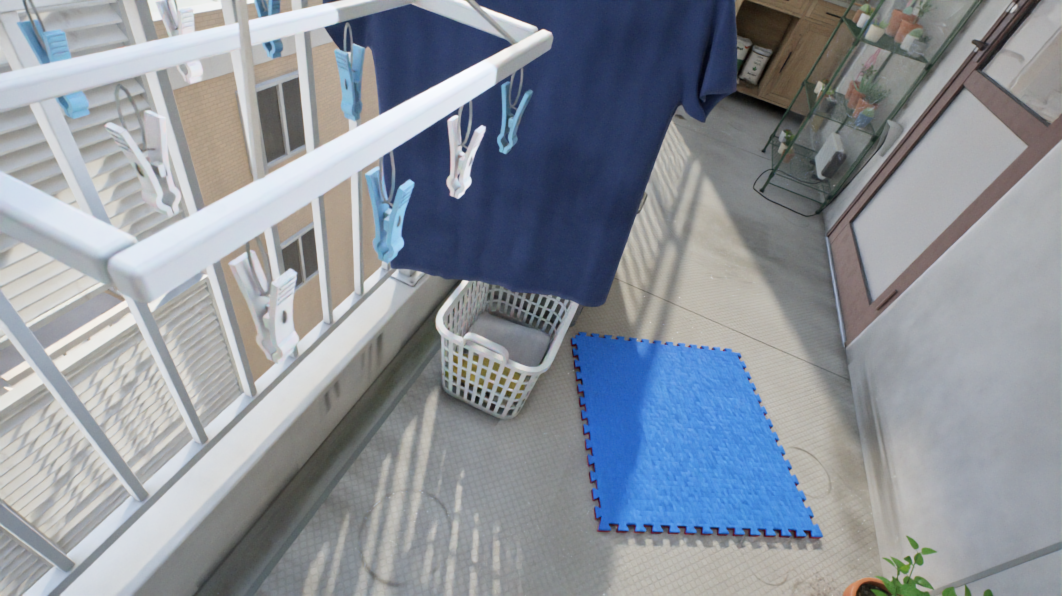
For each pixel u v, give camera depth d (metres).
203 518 0.860
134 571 0.784
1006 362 1.191
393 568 1.038
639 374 1.568
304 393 1.071
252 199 0.180
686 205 2.489
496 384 1.236
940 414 1.320
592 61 0.701
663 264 2.068
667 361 1.637
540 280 0.993
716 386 1.605
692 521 1.247
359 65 0.407
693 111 0.735
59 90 0.219
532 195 0.862
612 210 0.857
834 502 1.402
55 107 0.448
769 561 1.233
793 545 1.278
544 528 1.168
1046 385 1.068
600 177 0.827
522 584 1.070
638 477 1.302
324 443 1.200
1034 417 1.063
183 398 0.760
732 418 1.522
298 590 0.973
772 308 2.014
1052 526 0.936
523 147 0.810
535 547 1.132
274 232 0.796
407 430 1.270
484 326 1.457
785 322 1.965
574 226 0.900
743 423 1.517
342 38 0.723
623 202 0.847
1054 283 1.157
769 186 2.887
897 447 1.422
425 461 1.221
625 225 0.878
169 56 0.258
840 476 1.473
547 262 0.960
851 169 2.569
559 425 1.383
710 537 1.244
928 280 1.614
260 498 1.023
